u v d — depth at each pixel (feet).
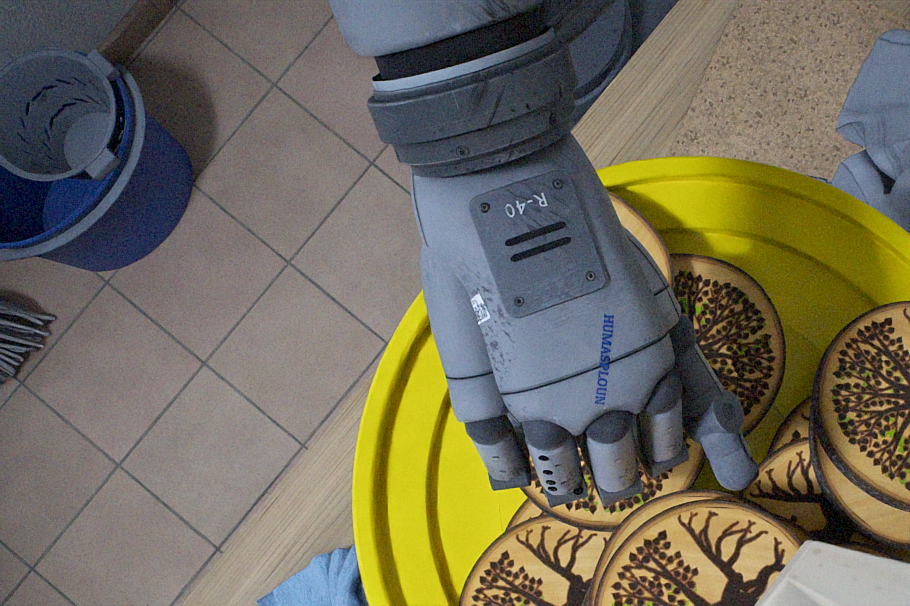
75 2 5.299
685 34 2.755
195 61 5.836
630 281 0.981
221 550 5.623
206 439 5.667
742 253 1.466
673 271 1.366
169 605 5.603
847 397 1.304
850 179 2.699
